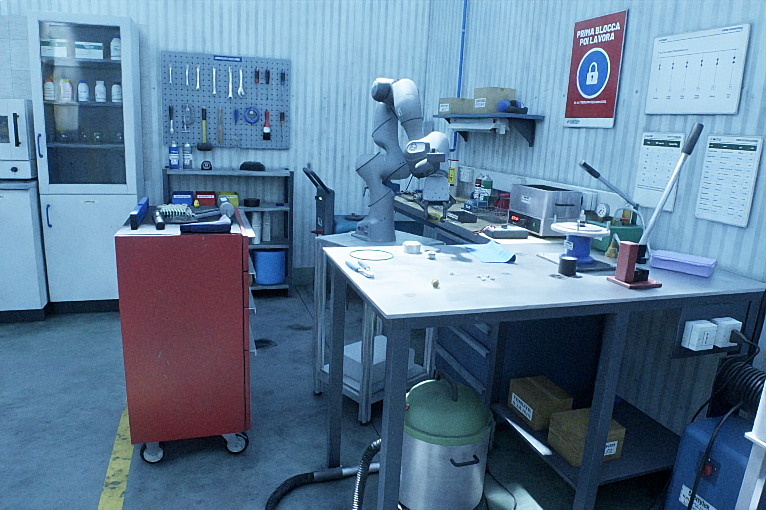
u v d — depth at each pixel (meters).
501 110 2.910
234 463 2.045
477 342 2.355
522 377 2.323
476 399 1.727
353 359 2.461
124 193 3.383
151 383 1.880
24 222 3.112
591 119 2.464
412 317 1.270
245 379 1.992
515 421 2.052
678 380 2.037
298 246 4.304
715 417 1.787
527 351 2.297
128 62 3.209
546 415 1.990
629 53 2.225
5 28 3.318
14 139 3.103
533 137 2.932
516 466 2.117
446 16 3.917
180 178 3.896
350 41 4.045
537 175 2.905
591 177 2.486
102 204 3.356
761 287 1.629
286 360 2.988
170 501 1.809
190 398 1.939
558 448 1.850
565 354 2.371
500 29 3.201
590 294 1.464
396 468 1.365
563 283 1.563
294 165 4.146
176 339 1.871
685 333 1.568
